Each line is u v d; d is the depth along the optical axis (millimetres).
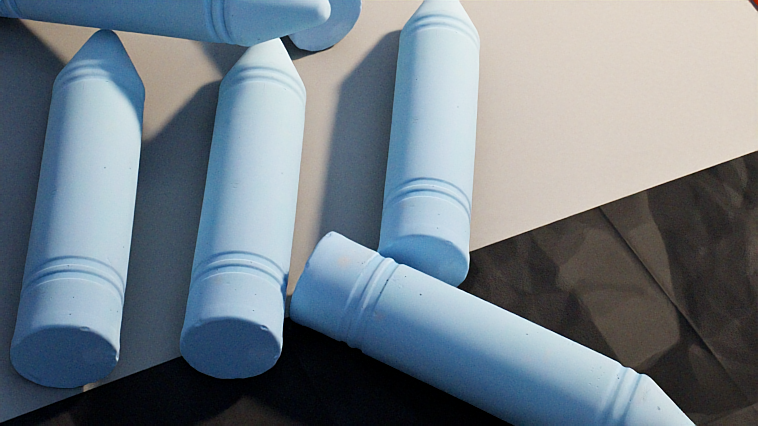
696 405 433
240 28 448
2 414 395
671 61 533
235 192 425
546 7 541
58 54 484
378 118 489
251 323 396
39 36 488
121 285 409
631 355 441
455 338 405
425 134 452
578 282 456
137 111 448
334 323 412
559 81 516
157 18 455
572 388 400
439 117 458
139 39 495
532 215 472
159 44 495
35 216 417
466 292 446
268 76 458
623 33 539
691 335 450
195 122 474
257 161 433
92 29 494
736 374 443
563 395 400
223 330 398
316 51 505
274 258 414
